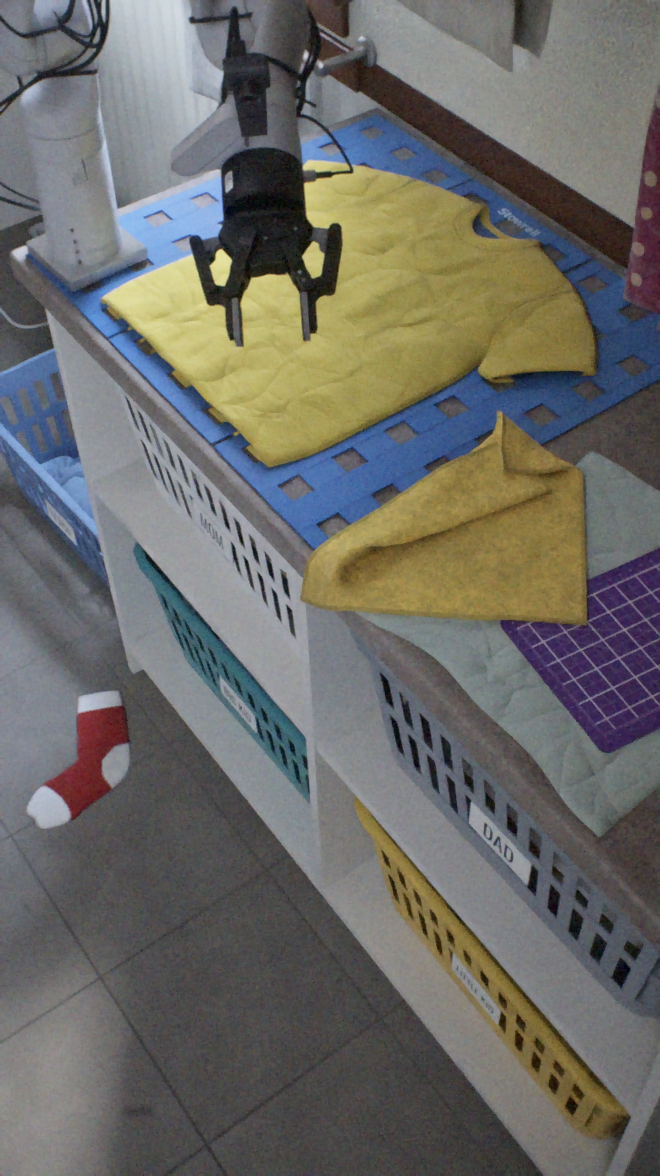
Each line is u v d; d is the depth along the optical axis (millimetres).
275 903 2041
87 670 2354
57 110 1466
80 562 2529
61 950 1995
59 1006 1936
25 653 2382
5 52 1401
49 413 2621
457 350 1504
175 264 1630
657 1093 1269
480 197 1730
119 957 1986
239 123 1083
